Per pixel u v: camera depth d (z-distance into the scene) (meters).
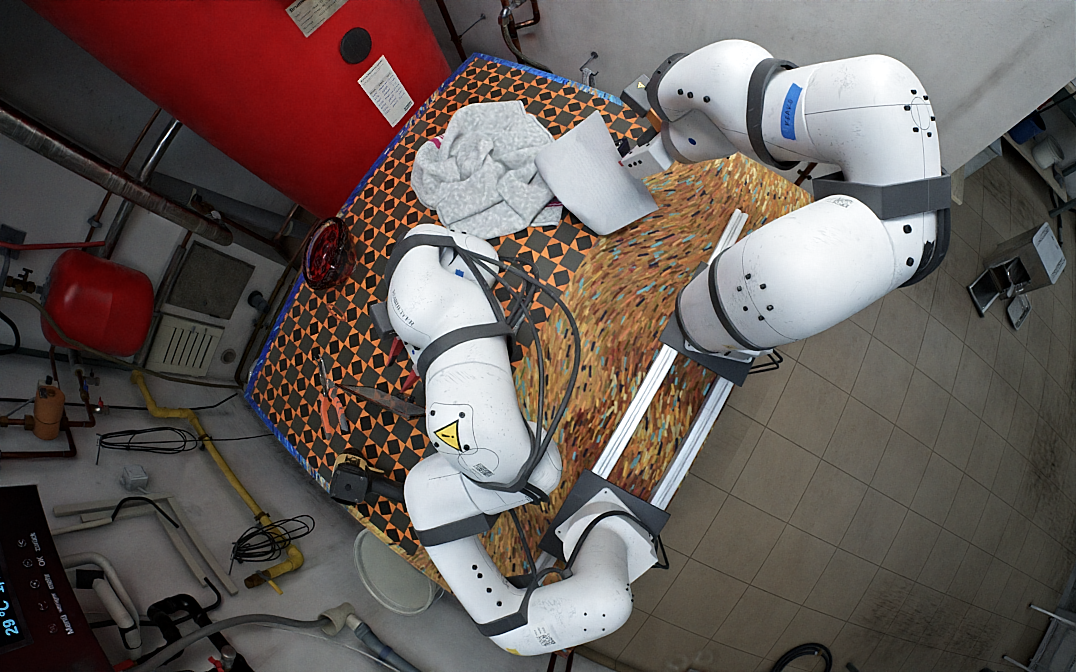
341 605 0.763
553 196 0.717
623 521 0.533
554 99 0.805
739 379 0.647
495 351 0.308
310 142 0.704
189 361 1.069
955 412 1.495
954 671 1.169
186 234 0.848
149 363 0.853
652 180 0.760
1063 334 1.567
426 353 0.287
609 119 0.791
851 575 1.359
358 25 0.573
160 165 0.805
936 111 0.671
